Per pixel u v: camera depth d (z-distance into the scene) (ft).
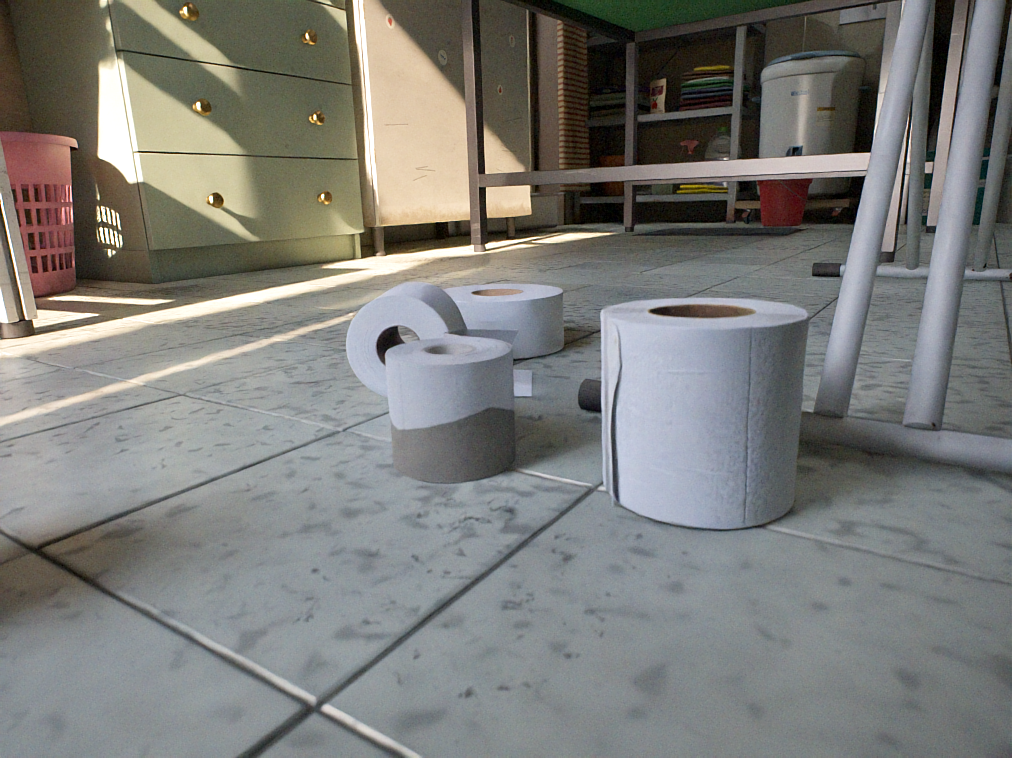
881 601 0.869
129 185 4.617
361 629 0.846
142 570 1.000
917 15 1.713
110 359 2.418
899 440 1.279
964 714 0.681
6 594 0.949
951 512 1.098
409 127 6.426
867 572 0.936
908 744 0.647
